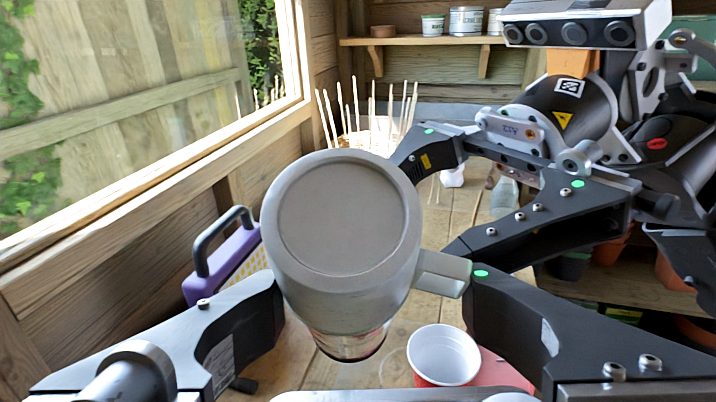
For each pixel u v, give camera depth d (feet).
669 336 4.259
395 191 0.446
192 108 5.692
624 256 4.322
